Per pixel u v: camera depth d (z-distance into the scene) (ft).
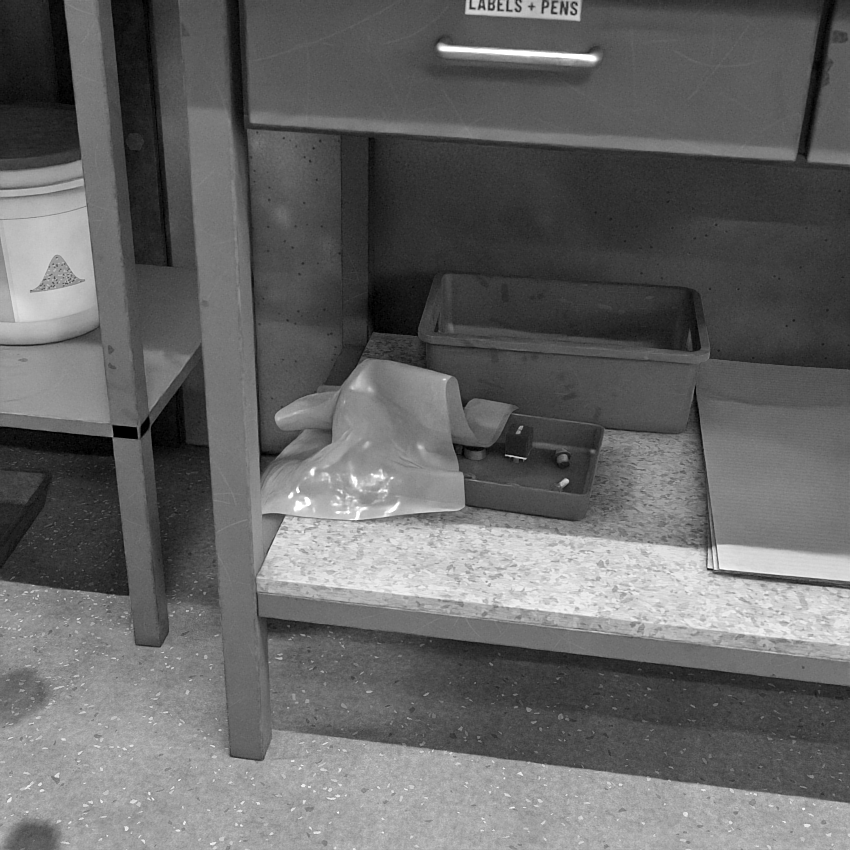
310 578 4.250
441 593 4.195
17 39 5.704
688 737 4.804
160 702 4.897
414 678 5.062
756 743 4.785
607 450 5.074
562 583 4.264
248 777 4.558
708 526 4.578
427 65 3.322
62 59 5.716
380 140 5.669
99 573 5.633
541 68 3.280
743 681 5.101
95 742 4.694
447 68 3.318
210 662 5.115
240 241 3.682
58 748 4.661
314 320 6.152
